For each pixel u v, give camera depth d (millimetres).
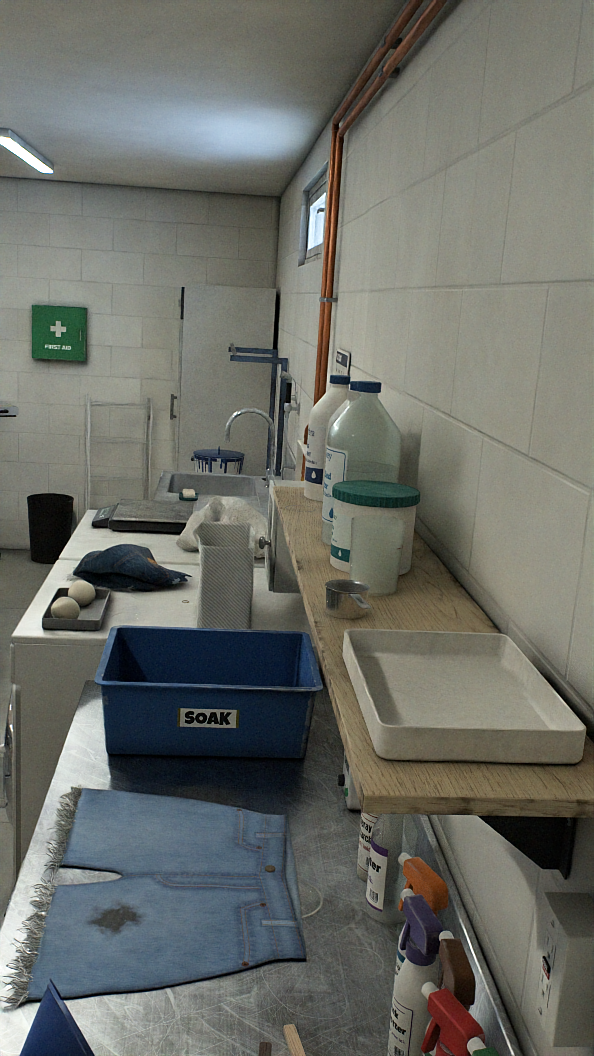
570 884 983
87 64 2928
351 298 2781
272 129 3846
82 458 6653
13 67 3034
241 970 1331
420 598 1357
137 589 2728
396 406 2028
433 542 1643
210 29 2456
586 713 962
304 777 1882
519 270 1238
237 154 4581
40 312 6305
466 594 1390
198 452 5759
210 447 6098
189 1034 1210
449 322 1598
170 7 2288
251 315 5928
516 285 1248
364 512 1430
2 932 1377
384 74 2169
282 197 6159
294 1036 1200
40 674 2341
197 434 6073
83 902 1447
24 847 2445
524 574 1167
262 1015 1250
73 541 3198
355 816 1750
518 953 1130
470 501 1422
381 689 1018
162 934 1382
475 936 1291
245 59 2742
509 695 1024
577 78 1062
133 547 2771
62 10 2371
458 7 1631
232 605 2370
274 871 1554
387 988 1314
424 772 848
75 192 6251
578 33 1065
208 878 1524
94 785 1800
